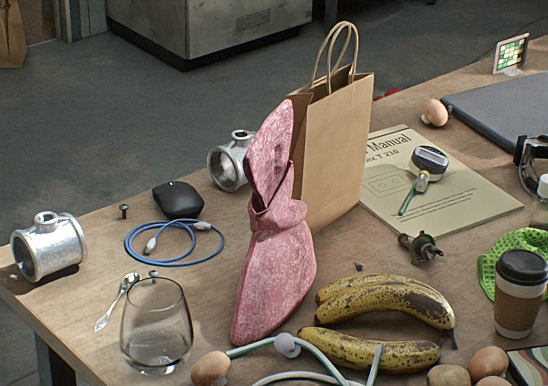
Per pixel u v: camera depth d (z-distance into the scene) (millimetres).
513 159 1695
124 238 1499
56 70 3813
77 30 4016
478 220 1554
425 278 1438
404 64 3943
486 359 1236
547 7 4477
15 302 1385
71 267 1436
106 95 3654
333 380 1246
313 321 1351
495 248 1464
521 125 1785
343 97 1436
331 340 1268
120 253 1467
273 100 3658
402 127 1796
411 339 1326
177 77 3792
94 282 1409
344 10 4383
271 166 1291
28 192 3101
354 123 1482
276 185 1327
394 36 4165
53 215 1391
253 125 3497
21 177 3173
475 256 1486
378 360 1241
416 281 1367
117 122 3488
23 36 3886
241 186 1629
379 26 4248
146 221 1538
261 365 1276
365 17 4325
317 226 1516
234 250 1481
